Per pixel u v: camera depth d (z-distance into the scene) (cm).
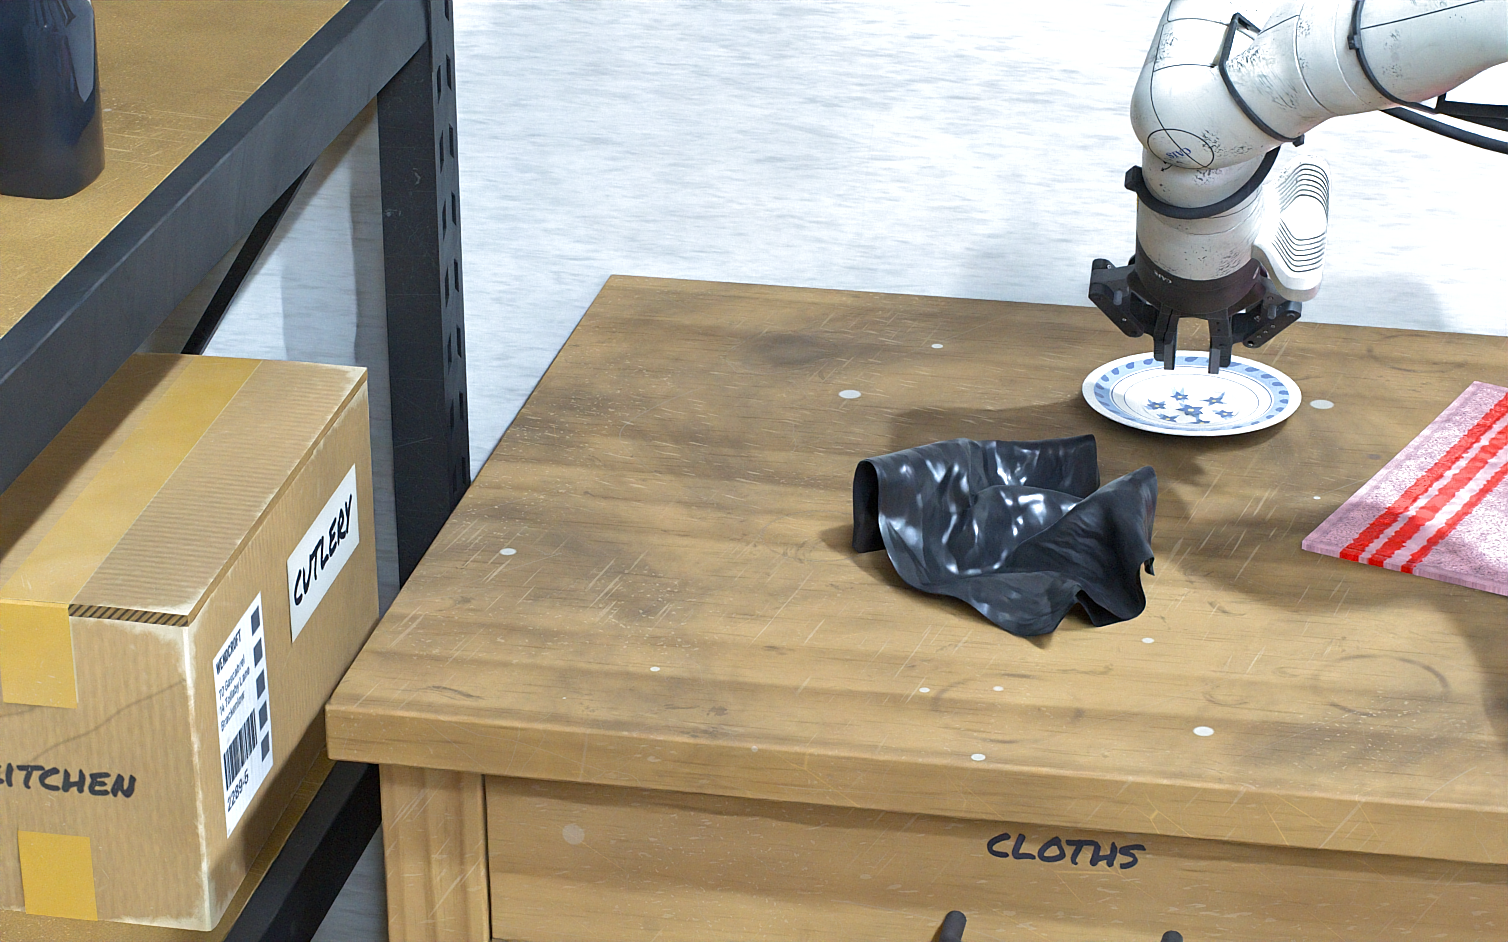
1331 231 258.0
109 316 197.7
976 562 220.8
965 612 217.0
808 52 260.1
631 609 217.5
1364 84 194.6
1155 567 222.5
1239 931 204.7
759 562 223.2
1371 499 230.2
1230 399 243.8
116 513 237.0
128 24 238.4
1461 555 222.7
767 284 267.7
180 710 226.6
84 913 233.8
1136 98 204.0
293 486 244.2
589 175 266.9
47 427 190.1
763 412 244.1
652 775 204.3
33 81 227.7
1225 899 204.1
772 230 265.9
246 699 236.8
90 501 238.7
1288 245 218.0
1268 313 227.7
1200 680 209.0
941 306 261.3
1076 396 246.5
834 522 228.4
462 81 265.8
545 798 209.7
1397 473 233.8
